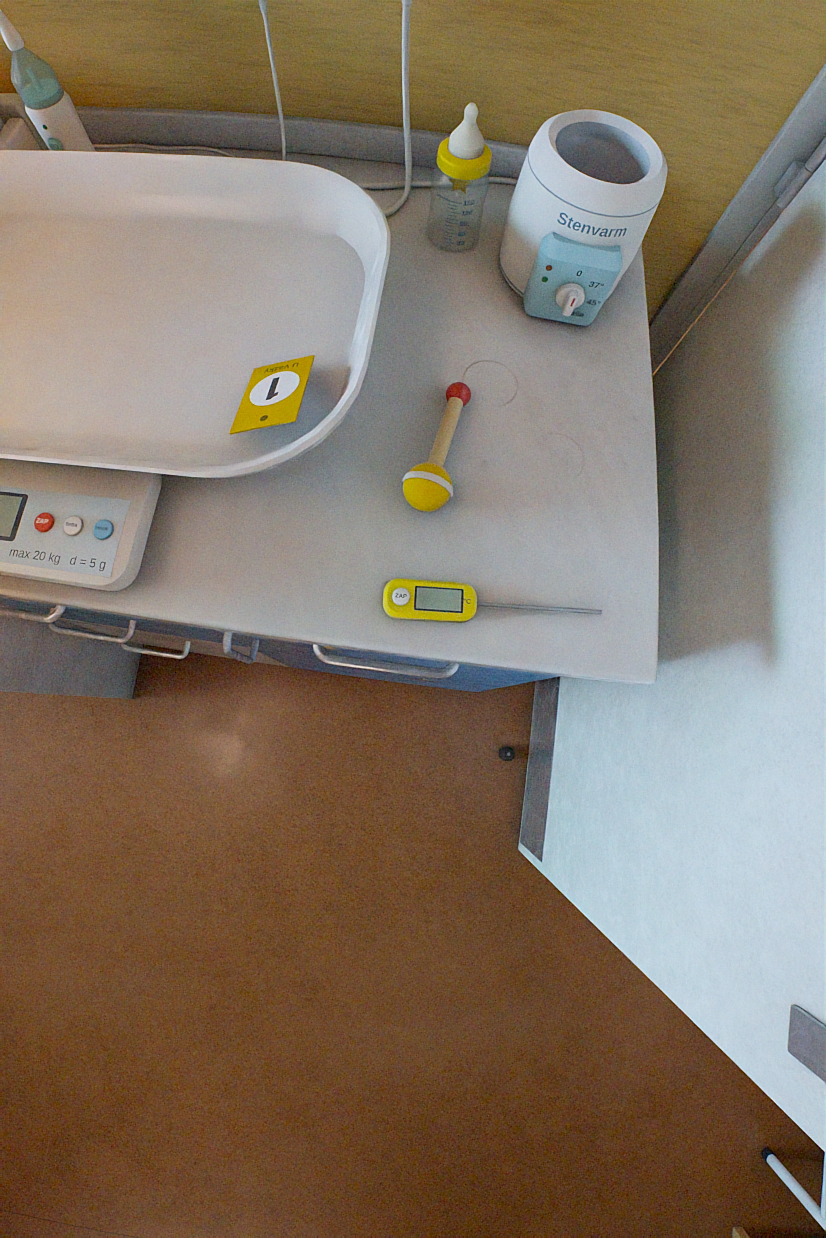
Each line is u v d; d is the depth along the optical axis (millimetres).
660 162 375
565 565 438
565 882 889
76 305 408
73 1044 1058
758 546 513
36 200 427
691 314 698
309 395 395
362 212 409
